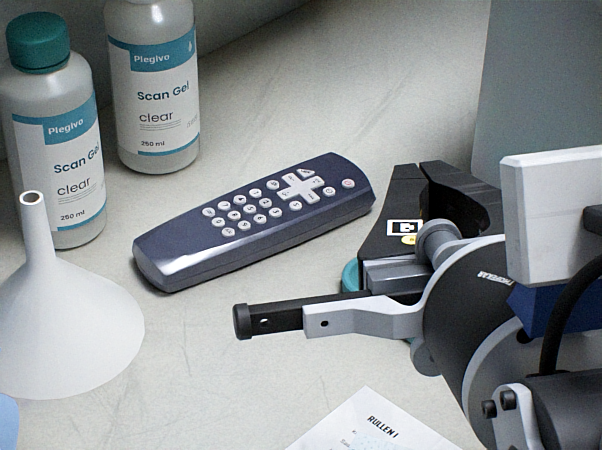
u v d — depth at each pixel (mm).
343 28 968
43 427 680
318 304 451
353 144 859
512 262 370
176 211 811
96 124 750
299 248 781
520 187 358
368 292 457
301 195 784
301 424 676
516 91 741
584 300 374
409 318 443
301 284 757
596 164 358
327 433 670
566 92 714
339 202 781
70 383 696
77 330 698
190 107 816
